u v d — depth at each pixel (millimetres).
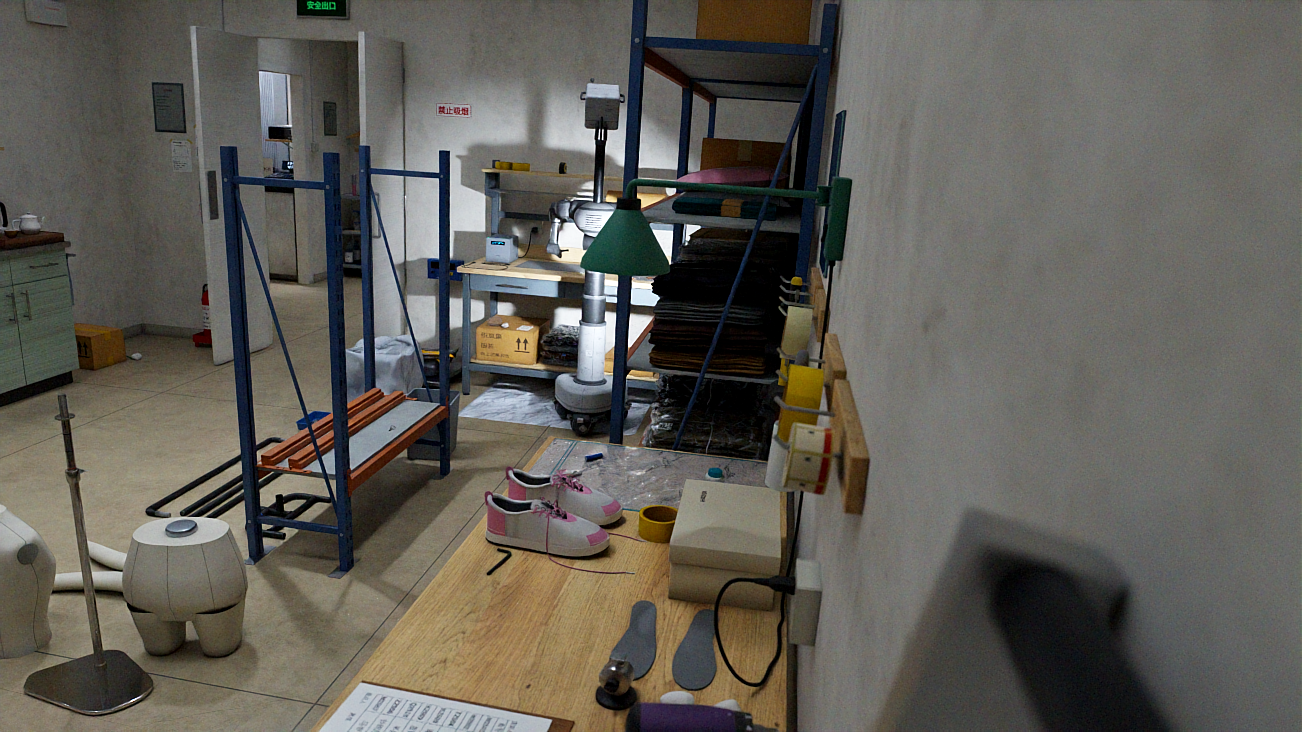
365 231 3722
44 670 2385
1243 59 199
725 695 1270
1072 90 323
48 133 5105
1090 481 269
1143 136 254
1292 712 157
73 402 4607
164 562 2382
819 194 1354
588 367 4630
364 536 3348
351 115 8691
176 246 5882
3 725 2178
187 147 5673
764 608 1508
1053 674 191
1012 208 392
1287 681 160
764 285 2268
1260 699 168
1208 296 206
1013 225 388
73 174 5331
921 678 250
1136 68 263
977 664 245
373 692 1213
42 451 3932
